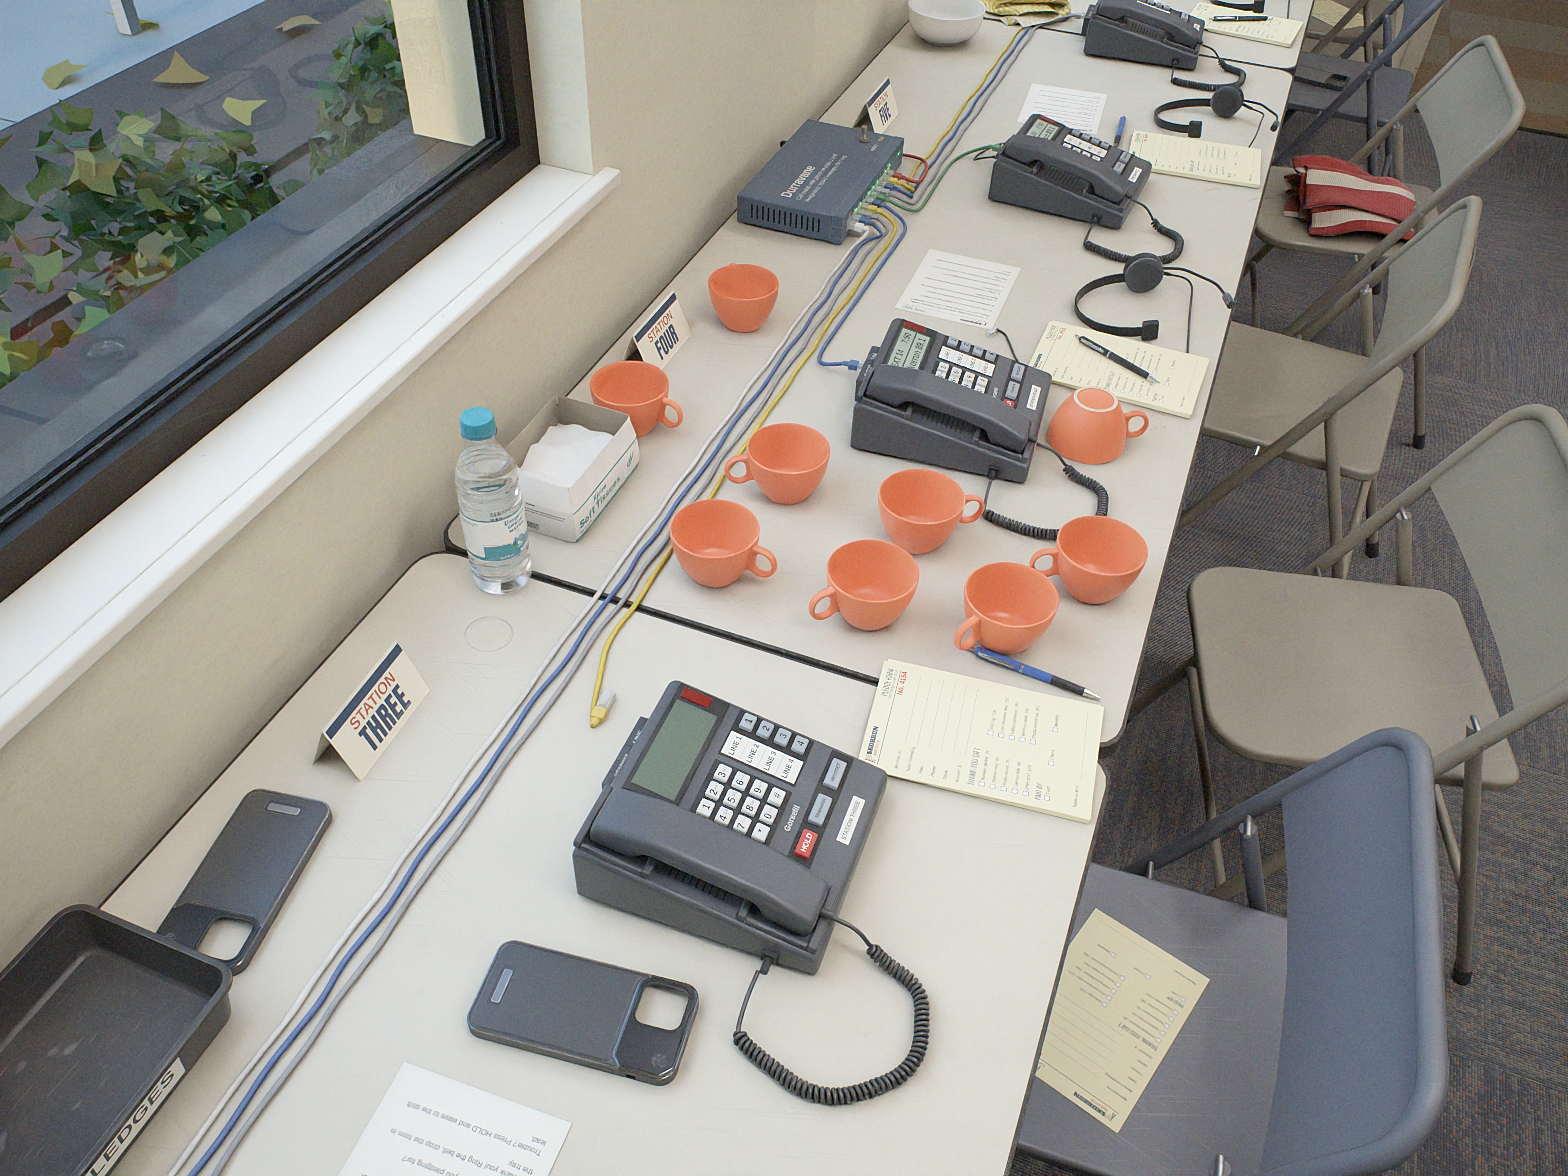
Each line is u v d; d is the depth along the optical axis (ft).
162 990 3.246
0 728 2.995
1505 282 10.989
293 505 3.919
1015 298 5.870
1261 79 7.847
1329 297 8.496
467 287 4.489
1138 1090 4.196
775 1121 3.065
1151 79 7.793
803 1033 3.230
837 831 3.546
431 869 3.529
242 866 3.489
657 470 4.867
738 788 3.563
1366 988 3.628
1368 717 5.423
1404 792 3.939
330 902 3.461
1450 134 8.326
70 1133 2.979
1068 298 5.885
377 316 4.323
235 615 3.807
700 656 4.168
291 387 4.010
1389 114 10.029
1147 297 5.913
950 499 4.577
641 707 4.001
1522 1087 5.723
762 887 3.237
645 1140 3.022
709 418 5.120
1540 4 16.149
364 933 3.376
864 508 4.742
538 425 4.743
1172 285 6.000
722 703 3.749
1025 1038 3.239
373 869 3.541
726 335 5.567
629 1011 3.215
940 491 4.604
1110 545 4.466
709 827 3.319
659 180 5.742
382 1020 3.219
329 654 4.121
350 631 4.199
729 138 6.378
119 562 3.407
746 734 3.699
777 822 3.521
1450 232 6.766
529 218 4.854
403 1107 3.057
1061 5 8.517
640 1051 3.139
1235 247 6.287
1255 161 6.943
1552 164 12.737
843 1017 3.265
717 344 5.513
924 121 7.246
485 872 3.545
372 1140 2.998
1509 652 4.969
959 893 3.544
